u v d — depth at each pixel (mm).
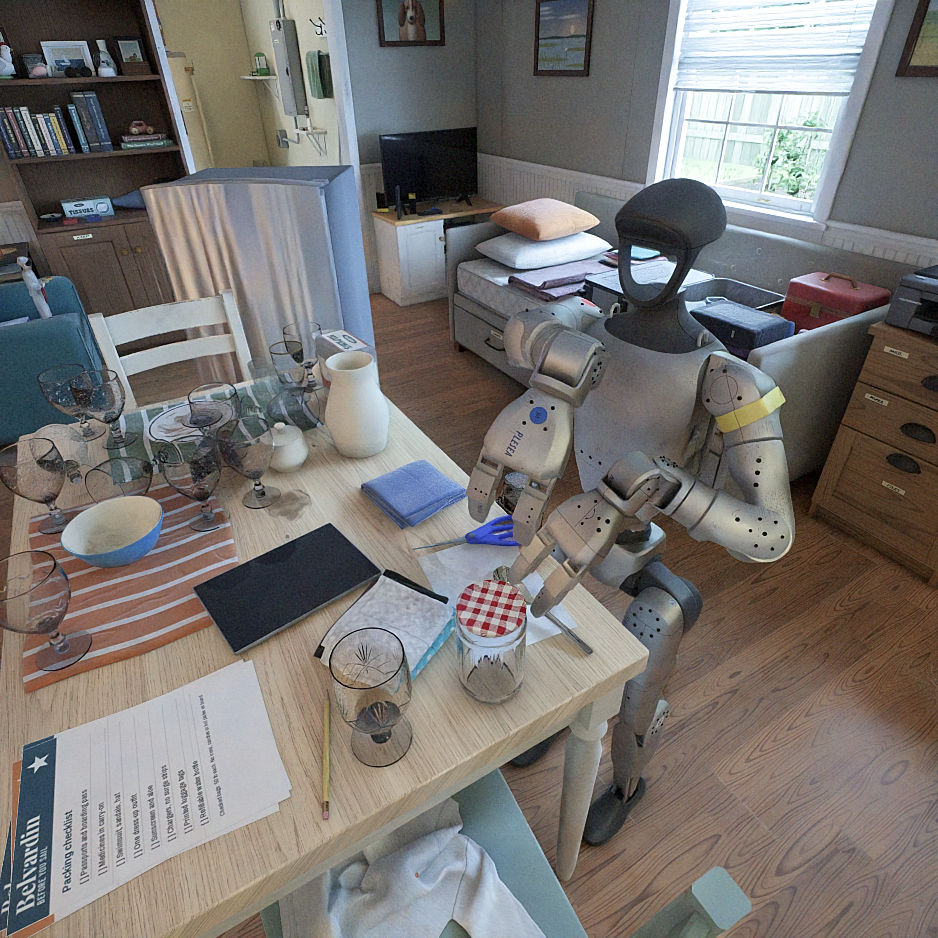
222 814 666
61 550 1037
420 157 3987
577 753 977
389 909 820
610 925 1204
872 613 1848
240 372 1970
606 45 3104
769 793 1409
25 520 1114
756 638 1781
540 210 3029
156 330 1661
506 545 1016
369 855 889
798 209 2569
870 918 1203
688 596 995
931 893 1235
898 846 1309
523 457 592
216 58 5773
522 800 1410
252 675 817
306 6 4356
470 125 4273
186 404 1437
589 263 3020
